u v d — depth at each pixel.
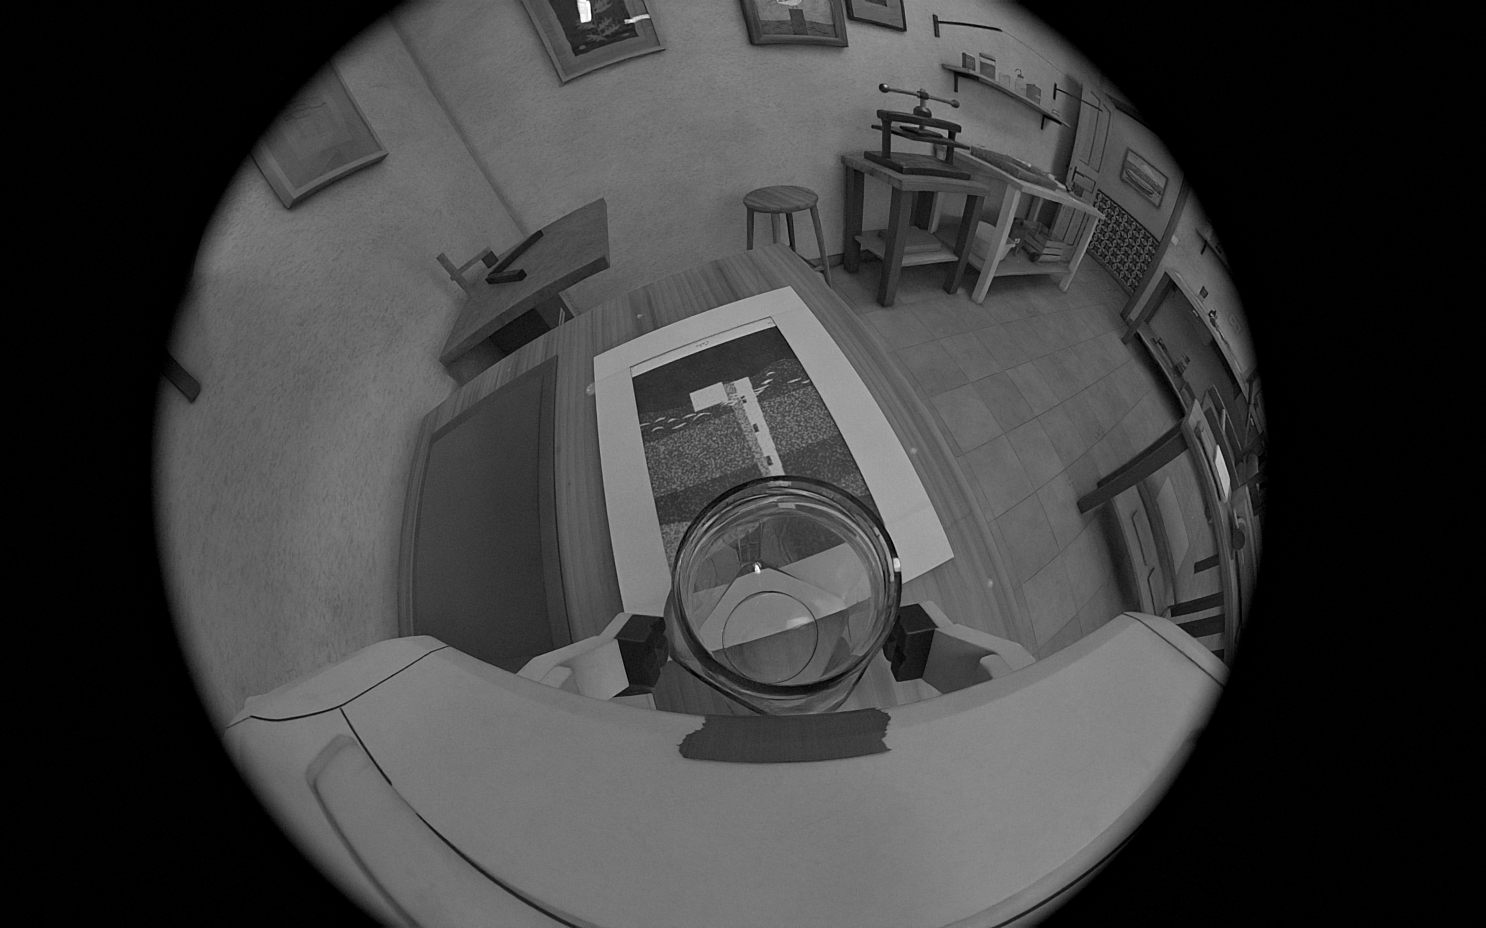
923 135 0.642
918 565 0.195
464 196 0.610
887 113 0.596
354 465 0.288
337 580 0.210
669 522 0.256
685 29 0.380
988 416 1.072
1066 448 0.888
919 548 0.199
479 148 0.607
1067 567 0.716
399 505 0.369
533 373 0.390
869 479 0.230
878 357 0.279
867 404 0.255
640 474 0.278
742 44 0.466
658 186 1.074
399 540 0.350
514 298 0.499
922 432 0.239
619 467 0.286
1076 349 1.027
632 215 1.175
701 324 0.340
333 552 0.217
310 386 0.203
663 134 0.845
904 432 0.244
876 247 1.287
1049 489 0.865
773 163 1.047
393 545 0.334
